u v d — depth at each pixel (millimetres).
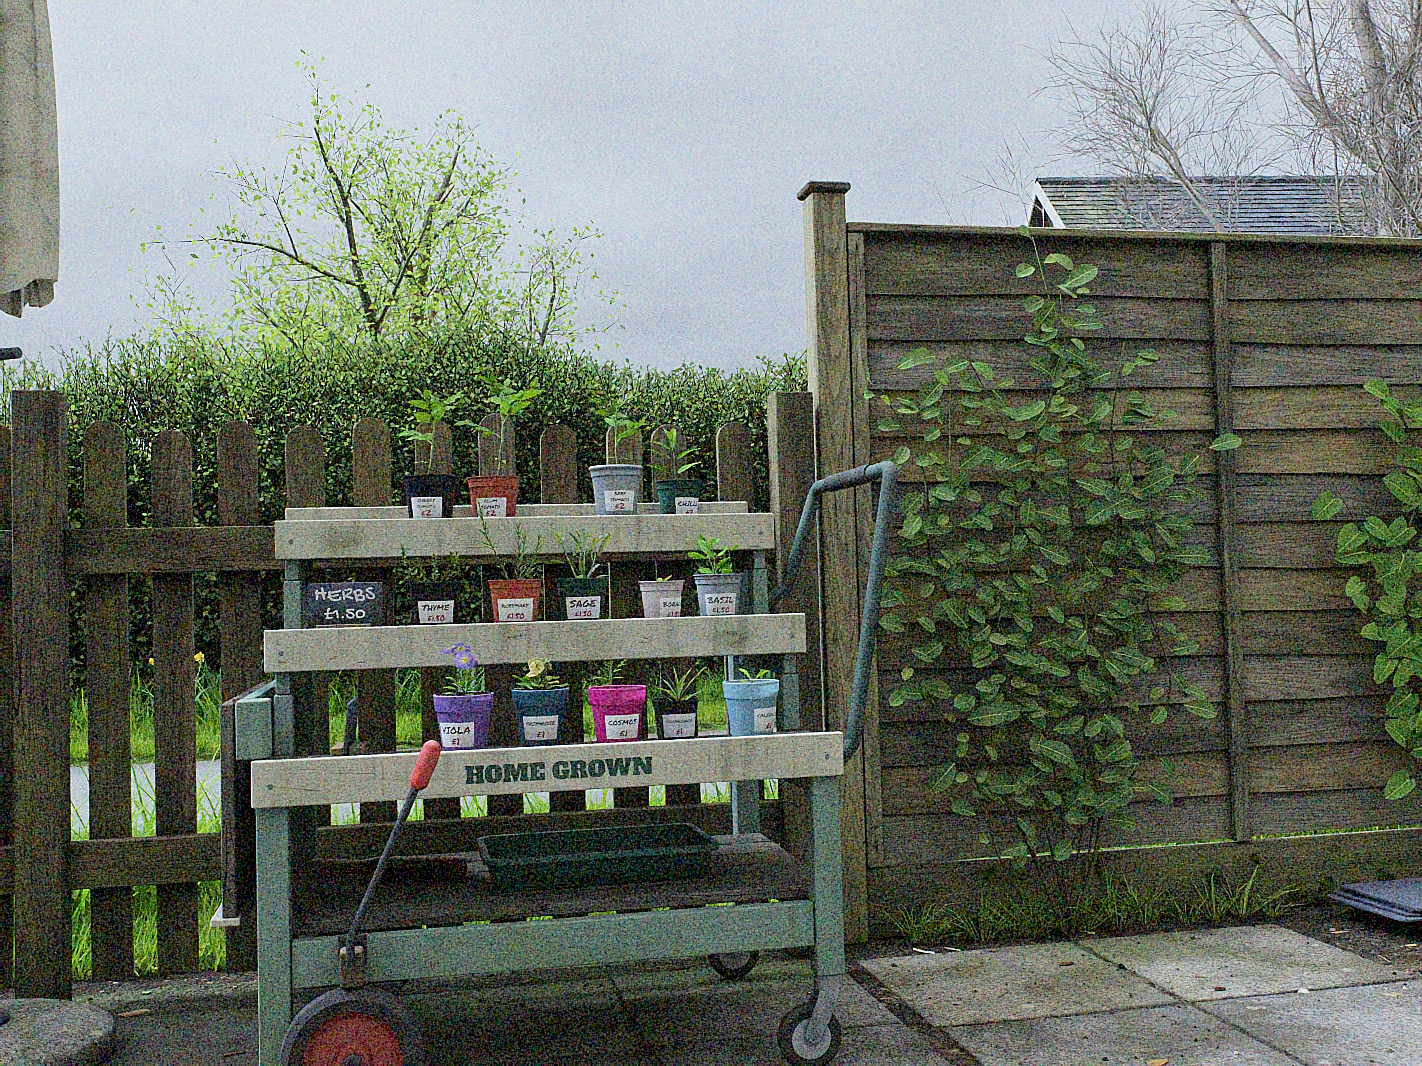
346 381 9289
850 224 2975
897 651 2980
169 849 2629
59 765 2561
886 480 2275
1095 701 3066
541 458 2846
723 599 2431
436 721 2779
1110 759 2965
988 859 2998
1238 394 3179
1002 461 2936
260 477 9049
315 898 2202
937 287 3034
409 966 2032
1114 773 2969
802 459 2880
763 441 10130
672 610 2369
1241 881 3109
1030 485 3064
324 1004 1949
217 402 9124
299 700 2525
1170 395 3143
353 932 1943
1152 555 2991
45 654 2564
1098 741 3064
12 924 2612
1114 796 2960
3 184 2286
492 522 2450
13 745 2626
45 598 2569
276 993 1987
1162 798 2980
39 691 2559
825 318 2951
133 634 9039
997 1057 2194
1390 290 3268
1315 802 3171
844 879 2904
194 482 8886
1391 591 3144
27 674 2556
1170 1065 2140
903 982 2627
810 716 2858
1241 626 3129
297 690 2525
